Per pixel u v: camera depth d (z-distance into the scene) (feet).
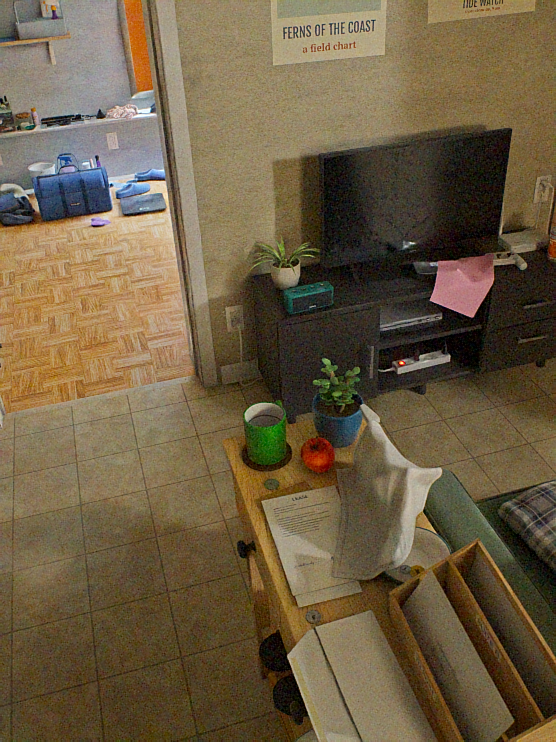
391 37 7.804
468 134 8.076
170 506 7.854
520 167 9.203
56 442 8.857
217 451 8.575
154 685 6.086
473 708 2.919
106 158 16.408
